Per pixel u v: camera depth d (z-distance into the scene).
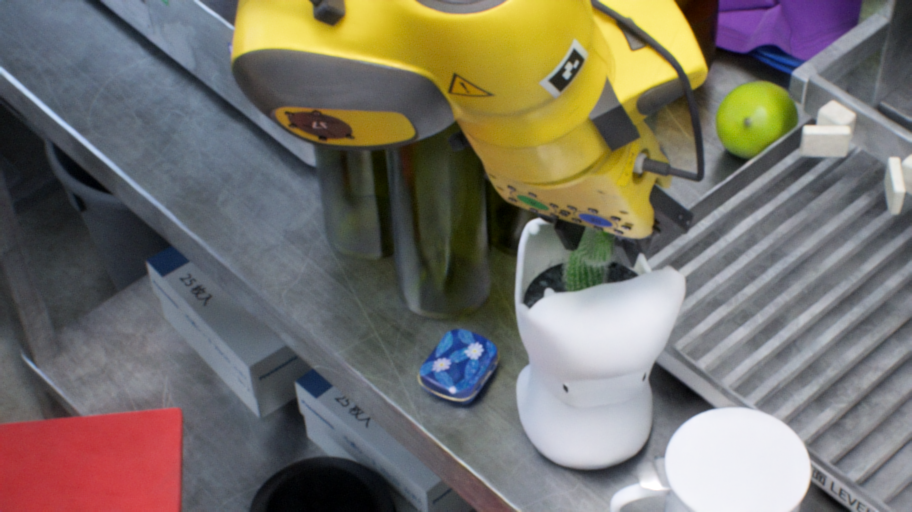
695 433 1.173
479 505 1.295
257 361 2.063
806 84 1.340
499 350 1.346
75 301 2.541
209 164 1.476
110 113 1.516
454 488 1.312
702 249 1.391
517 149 0.899
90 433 1.342
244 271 1.398
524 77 0.830
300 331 1.368
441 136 1.498
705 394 1.286
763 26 1.548
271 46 0.836
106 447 1.334
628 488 1.172
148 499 1.303
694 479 1.149
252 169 1.472
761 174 1.437
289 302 1.377
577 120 0.890
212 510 2.057
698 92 1.534
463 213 1.439
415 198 1.450
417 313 1.370
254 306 1.412
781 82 1.543
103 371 2.192
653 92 0.918
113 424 1.348
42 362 2.193
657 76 0.913
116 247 2.374
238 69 0.858
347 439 2.026
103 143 1.492
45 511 1.296
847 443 1.245
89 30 1.587
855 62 1.379
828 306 1.332
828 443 1.268
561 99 0.871
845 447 1.244
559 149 0.905
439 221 1.434
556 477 1.269
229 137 1.497
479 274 1.396
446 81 0.838
